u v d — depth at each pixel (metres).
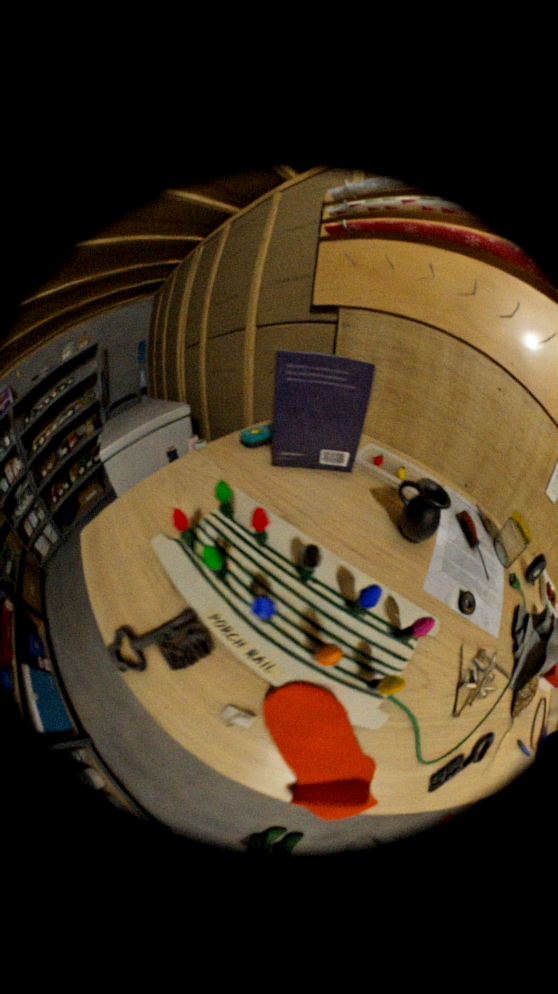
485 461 0.282
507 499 0.260
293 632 0.146
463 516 0.257
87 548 0.165
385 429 0.443
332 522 0.252
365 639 0.138
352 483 0.313
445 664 0.110
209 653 0.127
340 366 0.208
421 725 0.053
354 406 0.250
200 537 0.206
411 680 0.108
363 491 0.302
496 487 0.280
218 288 0.349
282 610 0.160
